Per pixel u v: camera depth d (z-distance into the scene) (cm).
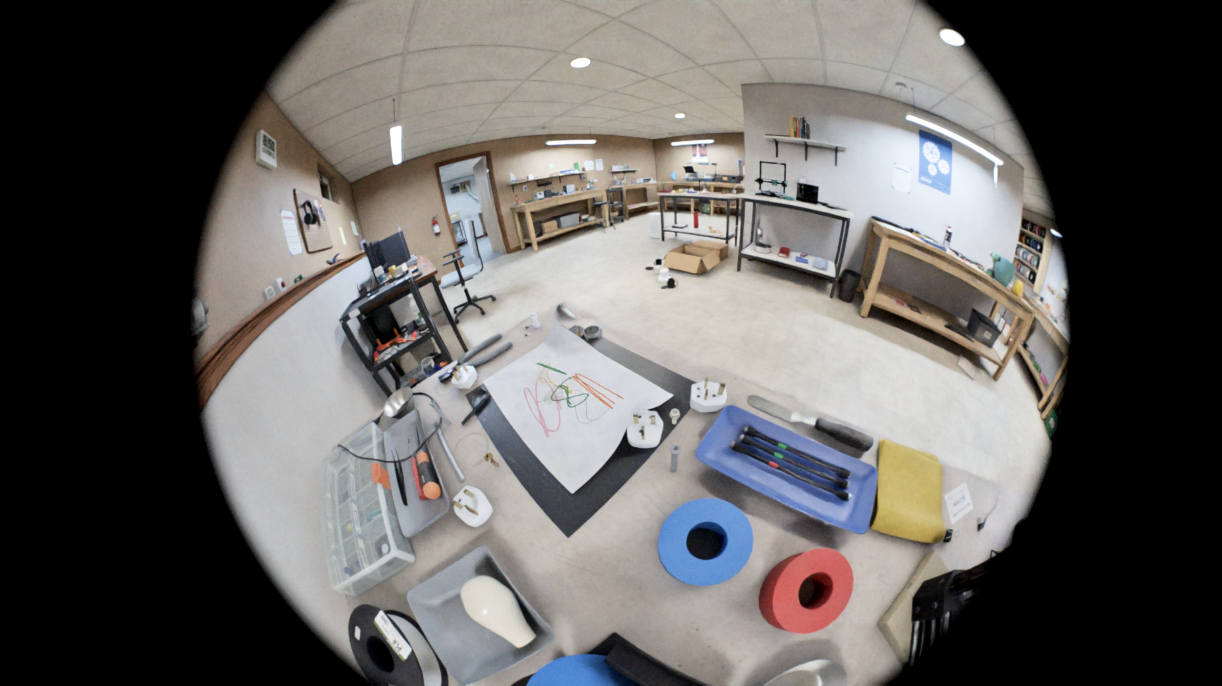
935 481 11.5
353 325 95.6
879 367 117.2
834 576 9.5
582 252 375.4
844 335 151.5
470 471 26.9
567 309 63.6
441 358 149.8
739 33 81.1
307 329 41.8
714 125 415.3
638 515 22.6
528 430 33.2
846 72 78.6
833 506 17.8
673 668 7.1
